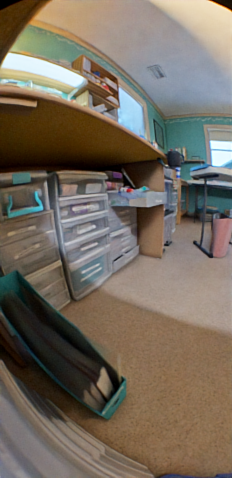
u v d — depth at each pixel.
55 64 0.362
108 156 0.793
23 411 0.077
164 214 1.093
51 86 0.574
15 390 0.106
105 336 0.500
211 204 2.604
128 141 0.539
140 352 0.421
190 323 0.509
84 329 0.534
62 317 0.240
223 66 0.475
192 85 1.138
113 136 0.477
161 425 0.165
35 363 0.355
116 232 0.906
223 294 0.629
